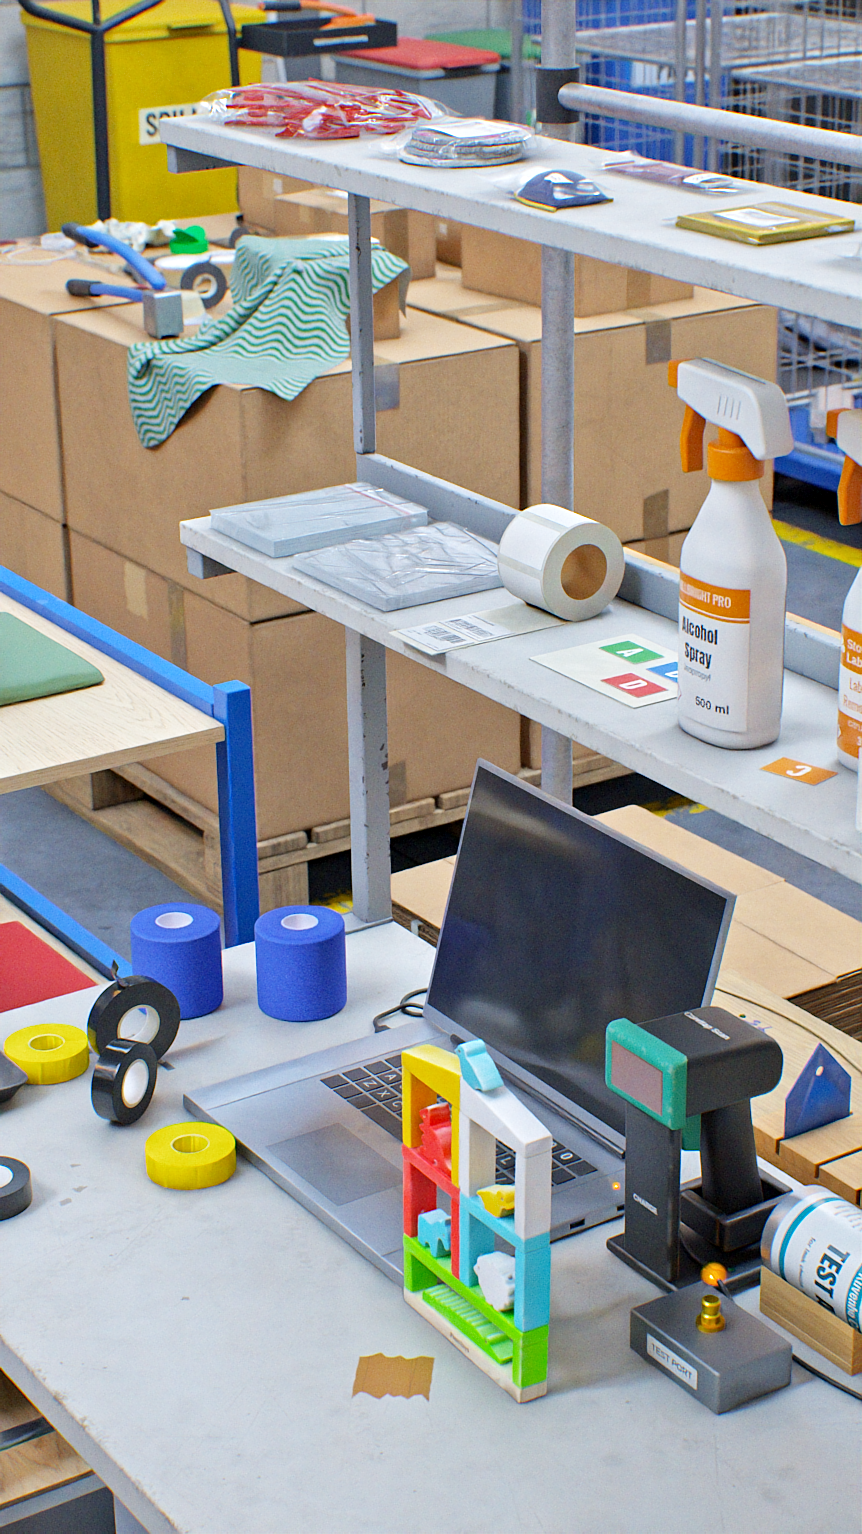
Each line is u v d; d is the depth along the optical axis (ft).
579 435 13.611
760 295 4.928
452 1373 5.694
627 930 6.429
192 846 14.284
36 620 8.707
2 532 15.109
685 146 27.116
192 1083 6.879
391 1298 5.960
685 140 27.091
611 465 13.779
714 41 18.864
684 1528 5.209
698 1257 5.986
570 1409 5.571
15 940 9.037
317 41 21.219
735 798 5.316
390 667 13.410
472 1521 5.238
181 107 23.933
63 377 14.011
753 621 5.416
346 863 14.232
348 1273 6.055
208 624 13.237
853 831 5.137
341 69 26.368
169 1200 6.355
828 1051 7.491
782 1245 5.812
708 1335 5.635
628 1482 5.344
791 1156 7.455
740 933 10.347
